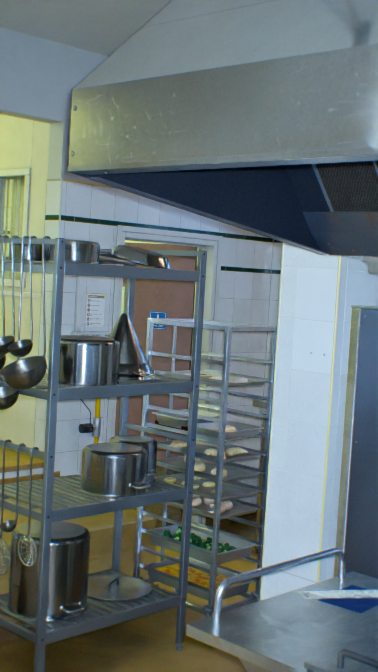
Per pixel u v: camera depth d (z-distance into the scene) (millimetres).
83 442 6091
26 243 4114
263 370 7322
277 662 2342
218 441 4678
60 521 4518
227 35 2233
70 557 4234
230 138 2072
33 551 4203
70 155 2456
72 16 5094
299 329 3709
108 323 6159
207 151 2120
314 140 1915
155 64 2306
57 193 5819
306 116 1929
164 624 5017
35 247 4227
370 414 3521
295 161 1991
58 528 4393
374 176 2889
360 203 2996
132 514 5366
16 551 4258
